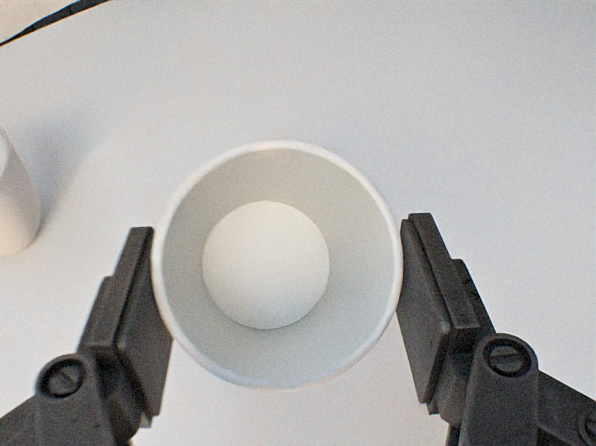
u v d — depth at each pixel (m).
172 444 0.277
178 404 0.289
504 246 0.349
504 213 0.363
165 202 0.355
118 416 0.090
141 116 0.393
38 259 0.329
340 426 0.287
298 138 0.387
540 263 0.344
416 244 0.109
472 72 0.433
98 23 0.448
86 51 0.429
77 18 0.452
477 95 0.420
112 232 0.342
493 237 0.352
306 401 0.293
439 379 0.098
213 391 0.294
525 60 0.447
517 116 0.411
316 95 0.410
